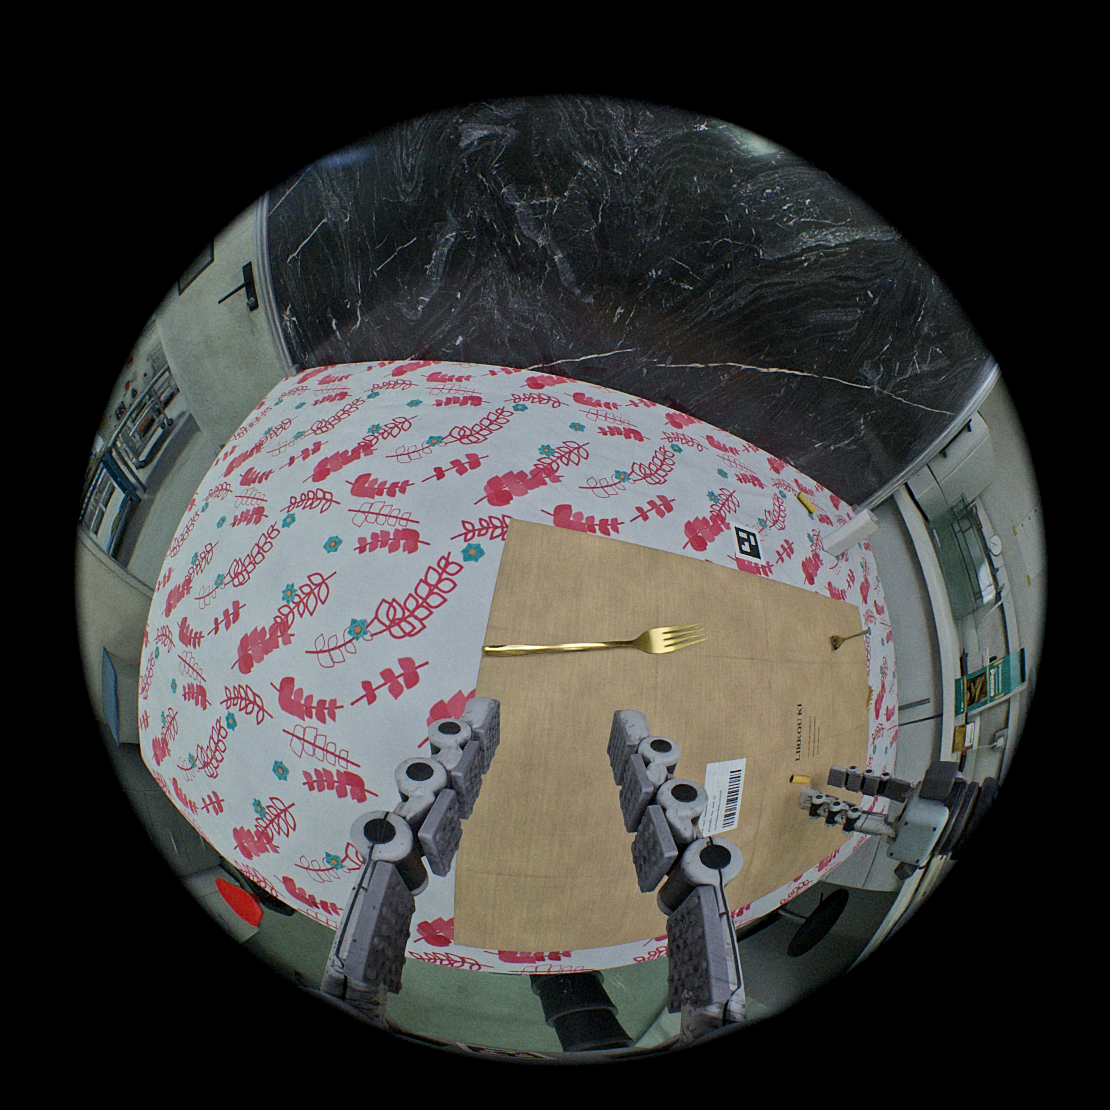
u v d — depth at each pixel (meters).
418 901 0.123
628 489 0.317
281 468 0.244
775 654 0.270
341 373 0.327
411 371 0.345
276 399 0.287
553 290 0.262
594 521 0.290
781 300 0.193
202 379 0.368
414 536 0.248
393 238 0.158
